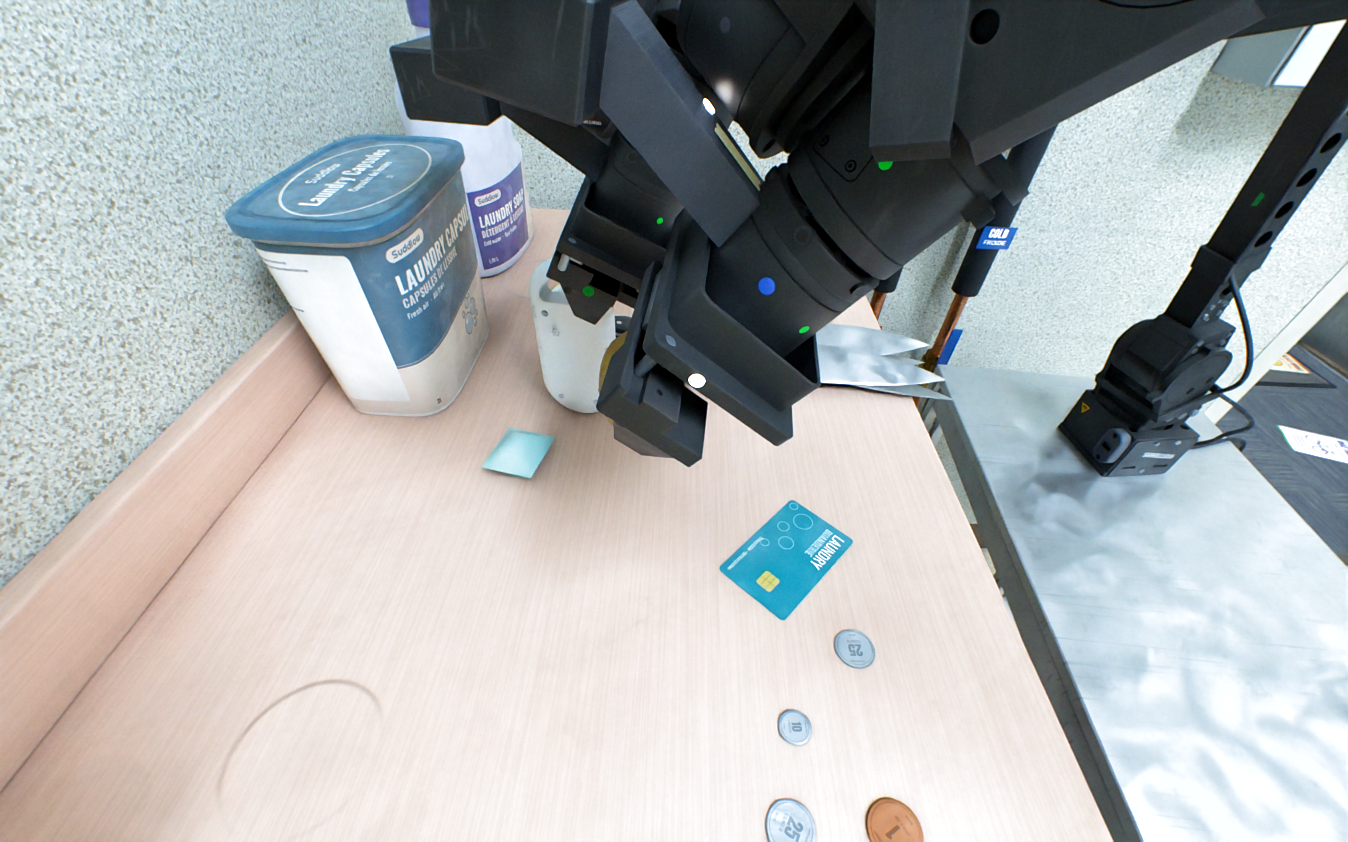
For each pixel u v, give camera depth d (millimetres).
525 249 665
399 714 284
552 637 318
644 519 382
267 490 386
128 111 315
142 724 275
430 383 428
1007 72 118
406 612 325
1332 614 552
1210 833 410
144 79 323
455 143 443
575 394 441
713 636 322
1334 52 404
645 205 310
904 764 277
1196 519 636
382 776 263
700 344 194
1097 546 601
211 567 340
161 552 325
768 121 172
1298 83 643
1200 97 743
